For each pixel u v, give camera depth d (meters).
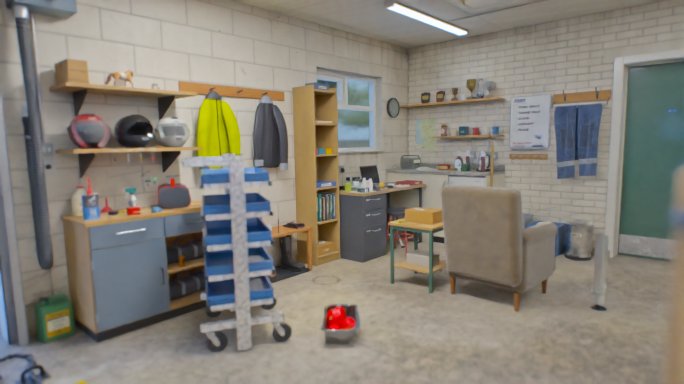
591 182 4.659
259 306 3.396
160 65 3.437
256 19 4.091
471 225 3.257
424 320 3.072
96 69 3.095
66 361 2.574
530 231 3.179
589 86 4.580
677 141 4.276
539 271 3.305
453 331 2.886
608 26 4.416
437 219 3.737
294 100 4.451
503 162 5.269
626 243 4.649
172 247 3.311
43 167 2.737
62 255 3.012
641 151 4.479
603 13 4.432
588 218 4.714
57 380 2.365
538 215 5.060
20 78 2.770
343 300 3.493
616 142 4.455
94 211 2.781
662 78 4.304
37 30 2.822
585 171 4.543
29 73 2.668
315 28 4.667
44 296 2.949
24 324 2.783
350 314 3.076
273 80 4.290
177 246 3.368
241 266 2.587
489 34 5.226
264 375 2.378
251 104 4.111
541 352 2.579
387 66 5.676
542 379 2.288
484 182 4.901
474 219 3.225
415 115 6.024
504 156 5.253
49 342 2.831
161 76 3.449
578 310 3.202
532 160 5.041
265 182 2.618
